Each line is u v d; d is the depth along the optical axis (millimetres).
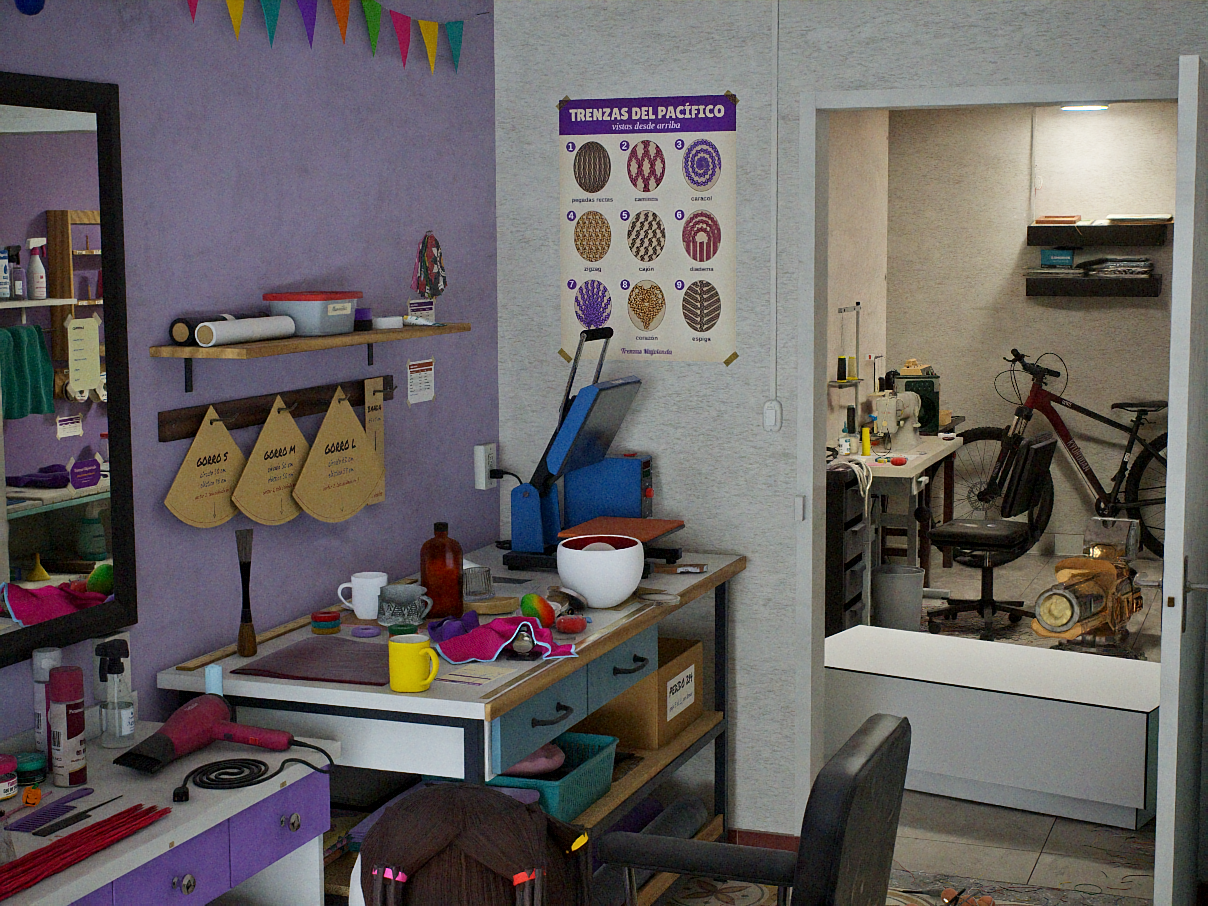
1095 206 9737
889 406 8265
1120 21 4519
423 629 4065
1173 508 3650
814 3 4780
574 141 5055
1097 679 5701
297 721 3650
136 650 3649
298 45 4137
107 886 2848
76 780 3198
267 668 3667
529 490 4783
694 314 4989
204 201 3812
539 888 1498
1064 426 9570
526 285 5155
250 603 4037
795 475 4941
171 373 3725
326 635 4012
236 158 3918
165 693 3748
